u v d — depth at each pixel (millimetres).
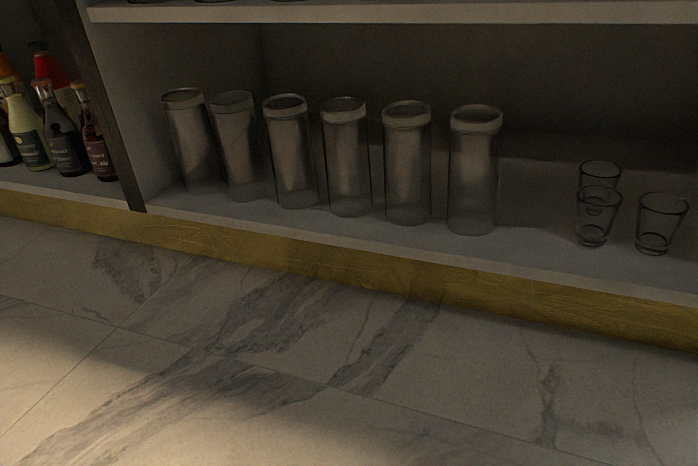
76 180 902
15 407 645
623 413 567
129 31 734
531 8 470
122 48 727
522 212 701
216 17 599
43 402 648
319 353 678
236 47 966
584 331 670
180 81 843
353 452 555
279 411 607
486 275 682
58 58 1275
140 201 810
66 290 838
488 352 656
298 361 670
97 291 829
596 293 634
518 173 792
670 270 578
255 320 741
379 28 931
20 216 1043
